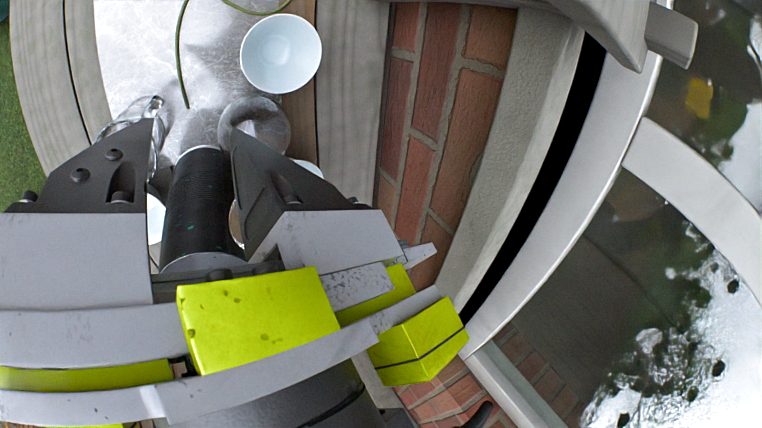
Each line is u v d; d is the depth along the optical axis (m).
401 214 0.476
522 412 0.385
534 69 0.162
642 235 1.002
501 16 0.195
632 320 0.861
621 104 0.176
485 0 0.163
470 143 0.290
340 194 0.100
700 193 0.114
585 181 0.239
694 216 0.122
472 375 0.518
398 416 0.062
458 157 0.314
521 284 0.359
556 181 0.273
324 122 0.375
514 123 0.195
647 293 0.971
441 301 0.086
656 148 0.153
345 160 0.437
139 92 0.206
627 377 0.625
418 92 0.343
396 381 0.068
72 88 0.139
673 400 0.411
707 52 0.365
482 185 0.248
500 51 0.213
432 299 0.090
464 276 0.306
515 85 0.182
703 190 0.110
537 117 0.174
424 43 0.300
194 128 0.275
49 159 0.149
